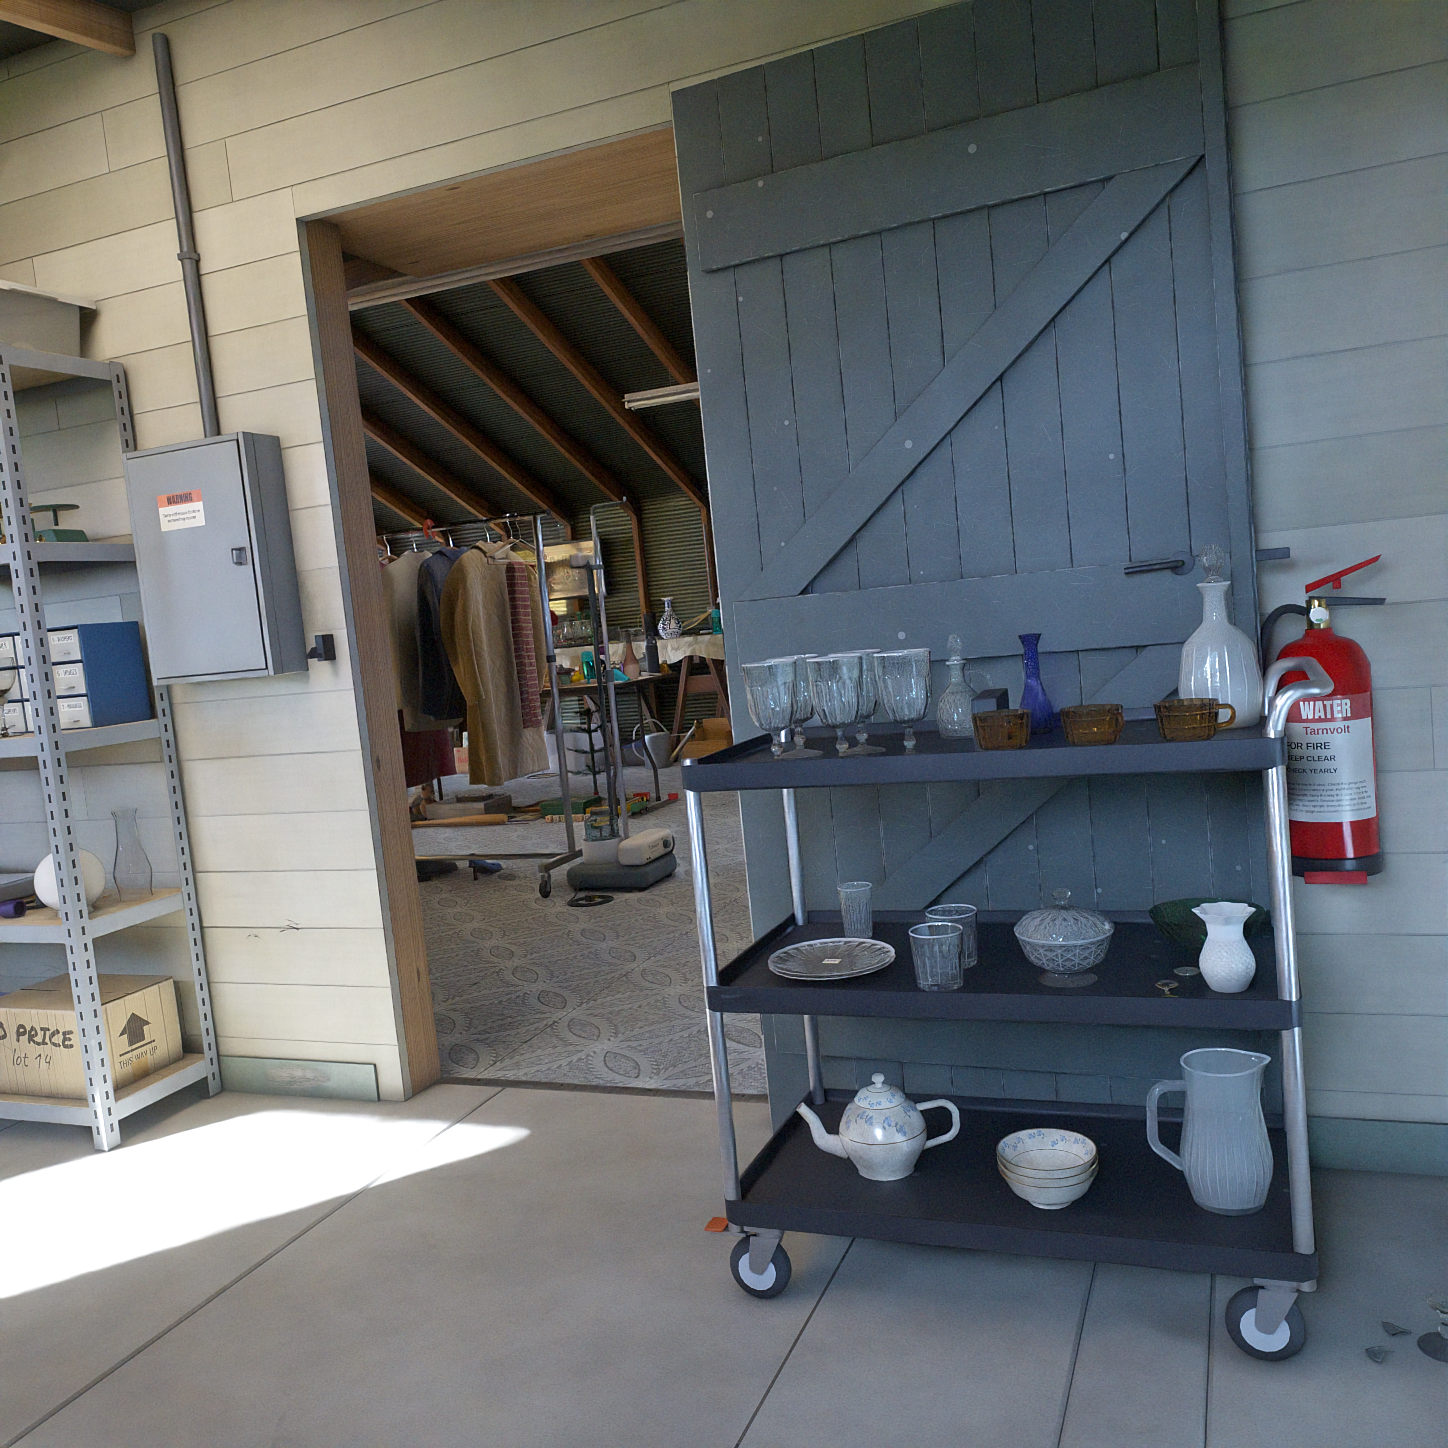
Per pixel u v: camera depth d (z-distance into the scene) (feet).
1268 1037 6.893
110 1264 7.618
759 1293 6.512
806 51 7.408
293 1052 10.183
